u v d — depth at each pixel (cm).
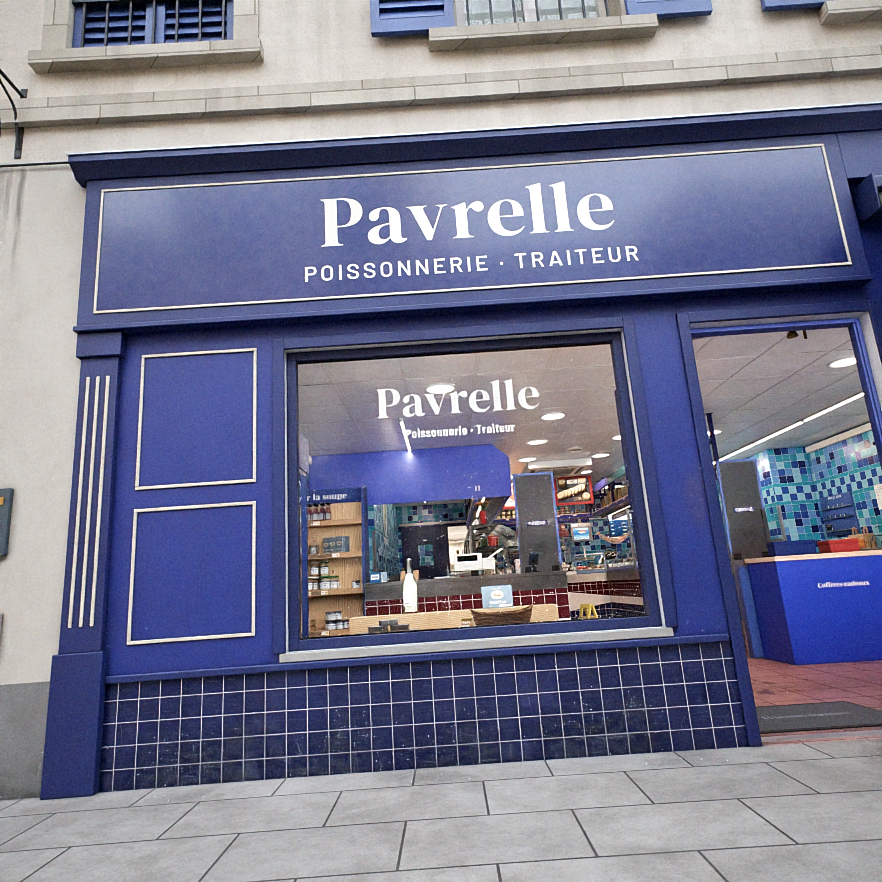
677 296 337.5
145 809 257.0
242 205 348.9
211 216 347.4
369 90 367.9
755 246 340.1
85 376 329.1
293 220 346.4
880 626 515.1
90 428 322.5
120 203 349.7
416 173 352.6
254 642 300.3
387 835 211.5
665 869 174.6
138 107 366.3
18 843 229.9
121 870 199.3
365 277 337.9
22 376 333.1
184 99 367.4
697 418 322.8
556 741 288.9
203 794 271.2
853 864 171.3
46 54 371.8
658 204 346.7
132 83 376.2
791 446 929.4
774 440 875.9
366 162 353.5
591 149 355.3
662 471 318.1
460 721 291.2
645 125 348.9
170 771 287.4
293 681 296.0
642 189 349.0
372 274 338.3
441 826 216.1
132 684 296.4
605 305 339.9
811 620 516.6
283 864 194.6
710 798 226.1
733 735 288.9
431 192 349.8
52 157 364.6
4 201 358.0
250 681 296.2
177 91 368.7
